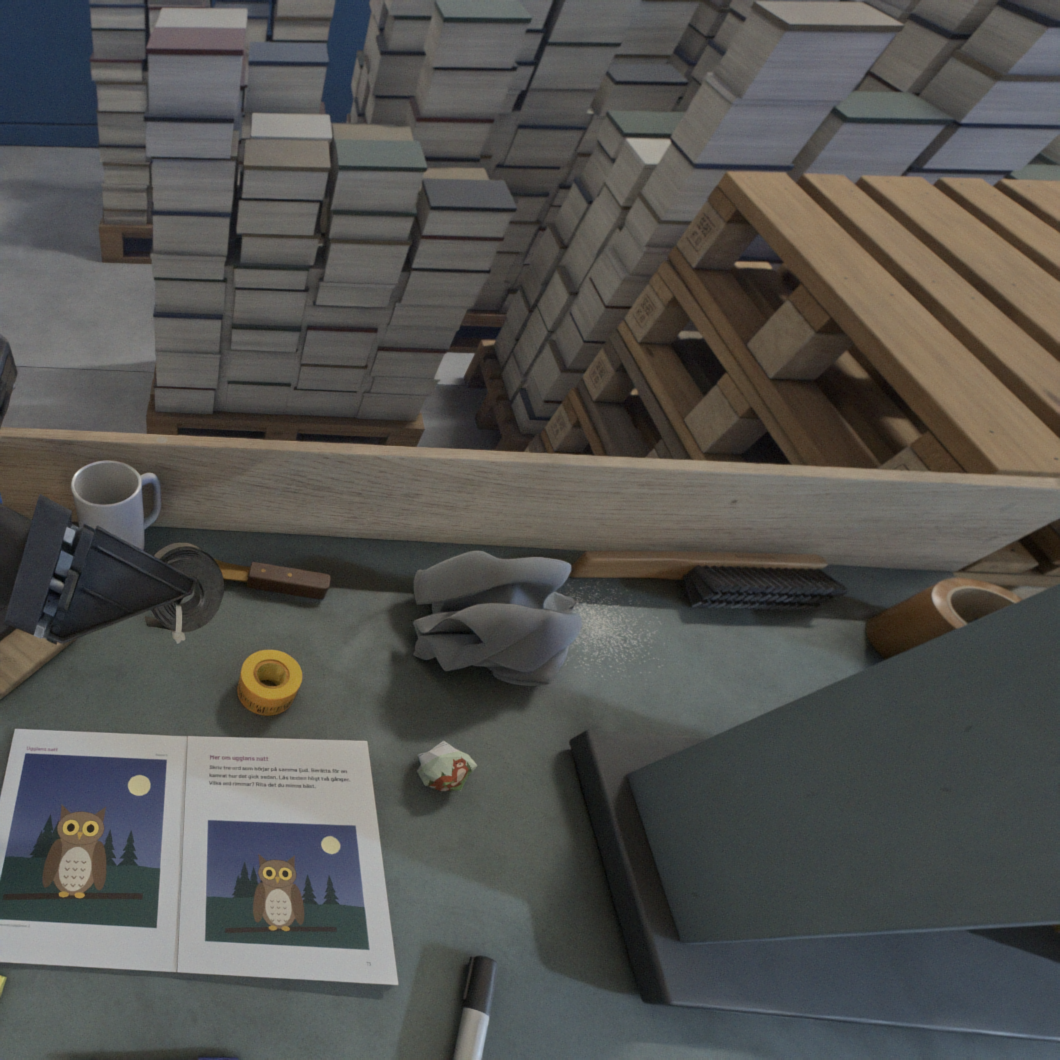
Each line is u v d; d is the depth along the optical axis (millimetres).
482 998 361
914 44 1243
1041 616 219
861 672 277
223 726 478
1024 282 896
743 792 331
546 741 469
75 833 429
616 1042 364
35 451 519
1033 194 1050
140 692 495
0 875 414
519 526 550
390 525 563
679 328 1269
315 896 400
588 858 422
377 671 504
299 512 558
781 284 1186
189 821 432
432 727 476
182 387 1859
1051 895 211
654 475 486
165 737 468
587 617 532
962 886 235
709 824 351
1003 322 840
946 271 914
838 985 352
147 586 294
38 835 428
